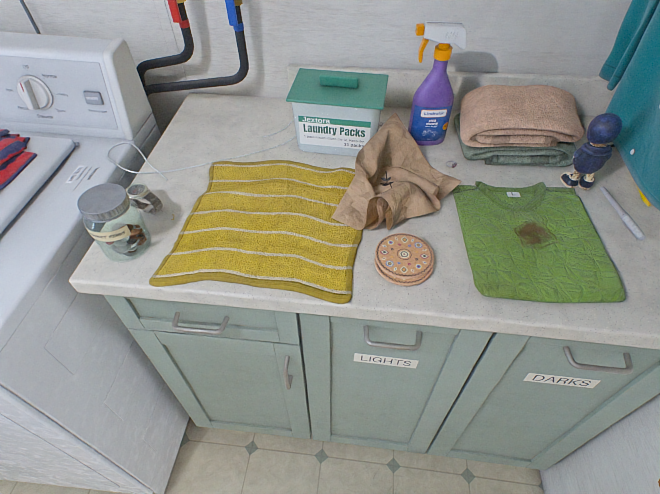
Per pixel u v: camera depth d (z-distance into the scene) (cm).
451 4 89.4
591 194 84.5
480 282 68.3
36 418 74.4
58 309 76.2
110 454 97.2
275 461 136.2
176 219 80.9
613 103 86.0
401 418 110.5
